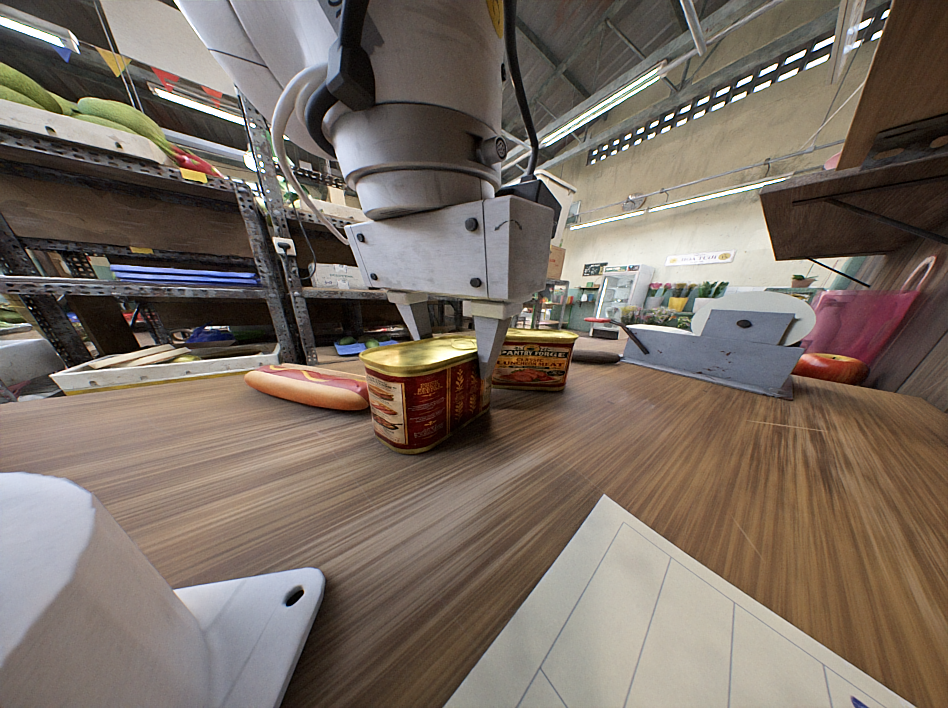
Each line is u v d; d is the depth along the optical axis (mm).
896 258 618
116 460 130
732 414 213
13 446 137
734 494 123
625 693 59
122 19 895
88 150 576
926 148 213
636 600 77
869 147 237
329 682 59
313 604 70
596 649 66
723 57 2933
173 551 87
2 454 131
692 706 57
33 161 650
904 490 130
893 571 90
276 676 56
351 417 183
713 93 3075
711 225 3276
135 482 116
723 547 96
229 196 848
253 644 61
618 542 94
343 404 176
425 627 70
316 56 75
